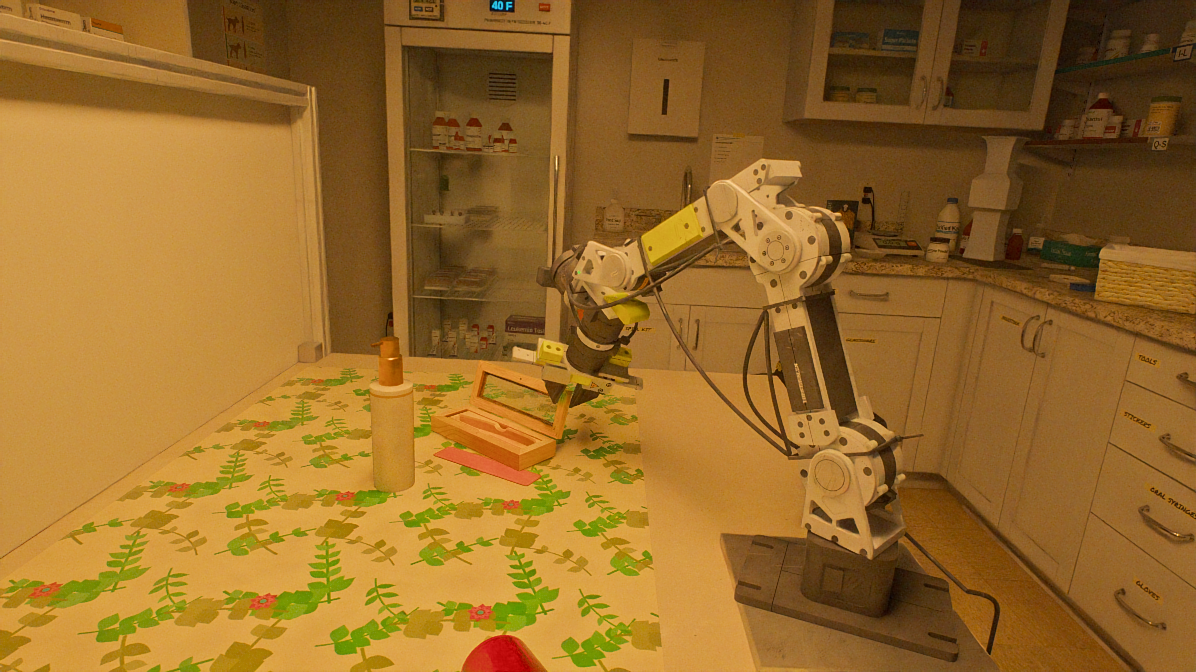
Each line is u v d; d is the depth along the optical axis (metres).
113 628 0.638
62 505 0.815
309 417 1.148
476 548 0.796
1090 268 2.515
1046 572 1.973
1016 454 2.140
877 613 0.671
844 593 0.678
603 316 0.898
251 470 0.955
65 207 0.797
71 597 0.677
